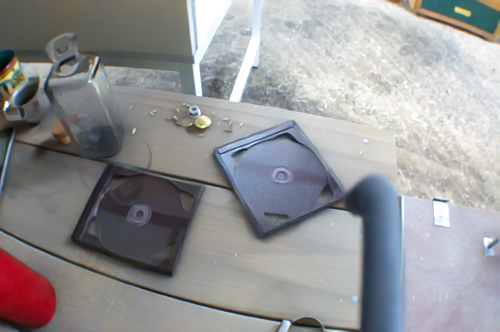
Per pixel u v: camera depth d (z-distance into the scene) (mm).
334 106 1768
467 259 489
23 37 733
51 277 357
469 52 2207
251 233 403
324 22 2262
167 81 1869
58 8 645
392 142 485
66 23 682
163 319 339
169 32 672
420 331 425
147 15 642
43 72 1968
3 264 248
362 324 58
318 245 394
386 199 72
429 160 1577
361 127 501
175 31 668
